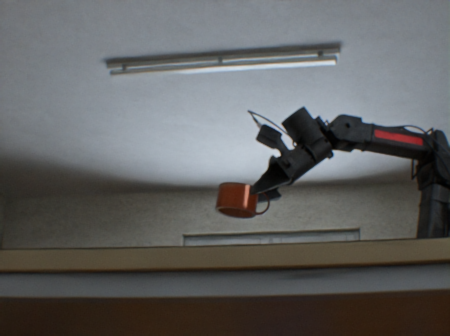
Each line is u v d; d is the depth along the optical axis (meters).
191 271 0.823
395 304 0.991
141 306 1.015
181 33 3.566
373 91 4.090
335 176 5.295
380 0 3.273
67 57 3.776
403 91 4.081
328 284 0.795
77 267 0.832
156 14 3.411
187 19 3.450
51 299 0.842
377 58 3.754
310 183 5.430
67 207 5.711
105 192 5.663
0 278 0.851
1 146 4.857
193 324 1.140
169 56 3.770
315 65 3.716
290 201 5.461
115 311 1.055
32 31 3.536
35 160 5.081
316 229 5.368
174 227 5.520
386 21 3.432
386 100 4.187
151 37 3.600
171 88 4.093
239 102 4.243
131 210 5.622
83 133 4.657
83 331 1.236
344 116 1.554
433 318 1.095
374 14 3.380
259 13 3.398
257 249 0.810
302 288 0.797
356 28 3.497
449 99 4.154
